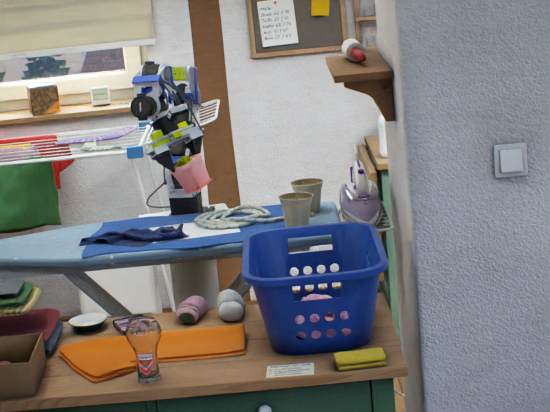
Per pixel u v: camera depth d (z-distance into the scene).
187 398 2.806
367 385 2.804
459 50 2.983
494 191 3.066
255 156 5.332
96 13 5.159
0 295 3.102
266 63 5.240
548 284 3.124
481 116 3.021
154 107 3.506
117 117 5.284
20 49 5.188
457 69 2.993
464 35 2.974
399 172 3.270
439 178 3.056
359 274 2.788
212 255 3.311
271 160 5.337
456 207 3.074
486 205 3.074
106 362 2.925
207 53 5.225
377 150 5.000
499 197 3.069
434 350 3.161
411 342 3.379
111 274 4.956
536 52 2.986
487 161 3.048
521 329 3.151
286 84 5.262
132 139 5.307
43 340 3.009
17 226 4.816
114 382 2.822
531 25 2.970
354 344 2.880
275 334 2.879
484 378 3.181
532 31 2.974
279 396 2.807
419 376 3.238
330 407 2.816
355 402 2.814
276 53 5.214
